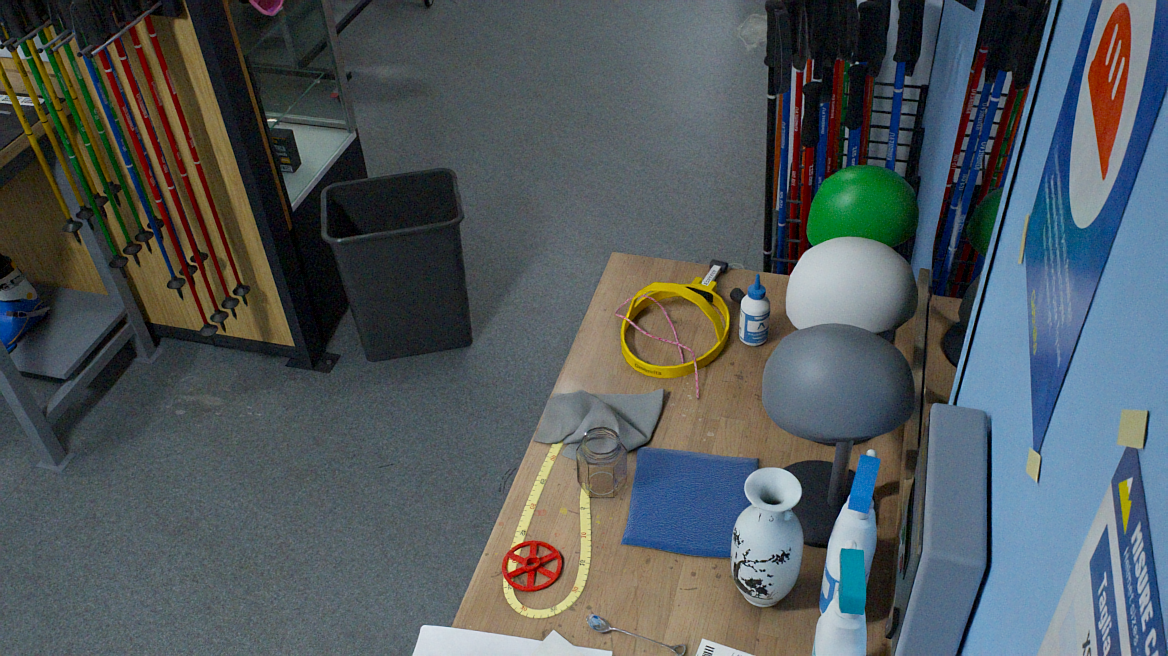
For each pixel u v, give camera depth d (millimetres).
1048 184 846
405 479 2898
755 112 4293
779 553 1402
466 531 2756
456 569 2667
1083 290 661
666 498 1661
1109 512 528
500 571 1576
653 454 1731
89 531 2806
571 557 1590
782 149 2449
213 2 2500
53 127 2776
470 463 2932
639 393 1846
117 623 2588
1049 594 634
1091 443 589
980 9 1774
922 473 955
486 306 3439
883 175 1710
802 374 1413
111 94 2730
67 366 2973
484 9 5125
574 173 4008
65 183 2868
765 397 1485
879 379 1391
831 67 2145
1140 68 603
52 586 2678
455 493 2854
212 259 2815
